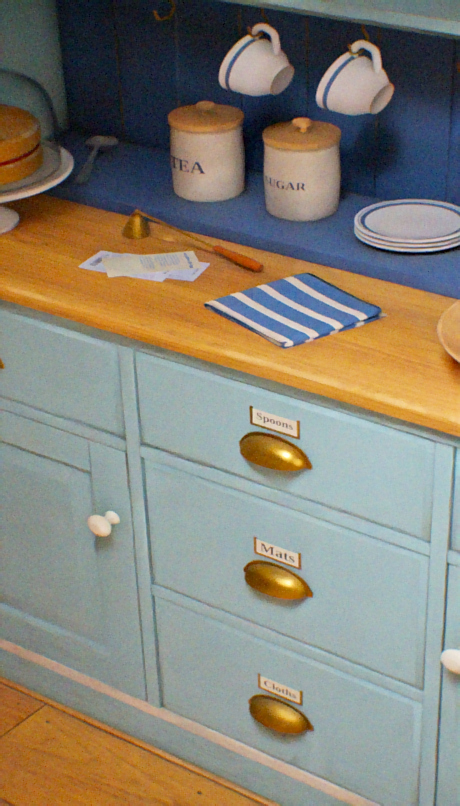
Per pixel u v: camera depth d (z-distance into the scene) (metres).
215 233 2.222
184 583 2.250
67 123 2.565
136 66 2.421
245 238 2.195
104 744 2.518
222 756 2.414
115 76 2.455
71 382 2.164
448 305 2.030
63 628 2.498
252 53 2.044
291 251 2.160
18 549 2.446
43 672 2.582
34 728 2.554
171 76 2.392
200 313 2.025
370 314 1.986
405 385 1.850
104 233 2.254
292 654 2.196
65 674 2.547
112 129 2.516
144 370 2.066
